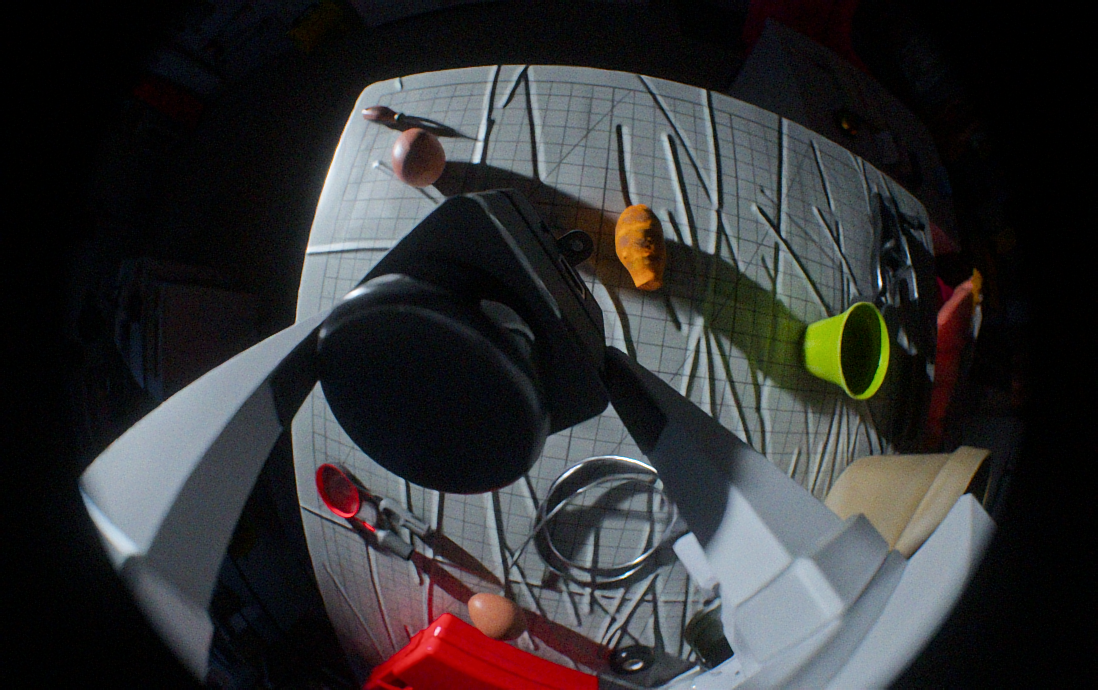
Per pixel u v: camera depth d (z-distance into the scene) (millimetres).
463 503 318
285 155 1424
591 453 307
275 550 1426
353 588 336
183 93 1135
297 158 1408
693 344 299
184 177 1661
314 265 340
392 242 329
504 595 313
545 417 51
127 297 639
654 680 290
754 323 292
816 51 436
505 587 313
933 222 398
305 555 590
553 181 313
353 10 1349
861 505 198
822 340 238
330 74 1413
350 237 335
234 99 1588
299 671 851
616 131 307
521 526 312
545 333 60
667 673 289
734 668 126
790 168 286
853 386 220
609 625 300
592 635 302
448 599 320
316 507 339
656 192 303
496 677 239
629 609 299
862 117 413
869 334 218
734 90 817
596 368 67
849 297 278
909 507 124
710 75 1188
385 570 329
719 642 225
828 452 278
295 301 1379
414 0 1146
